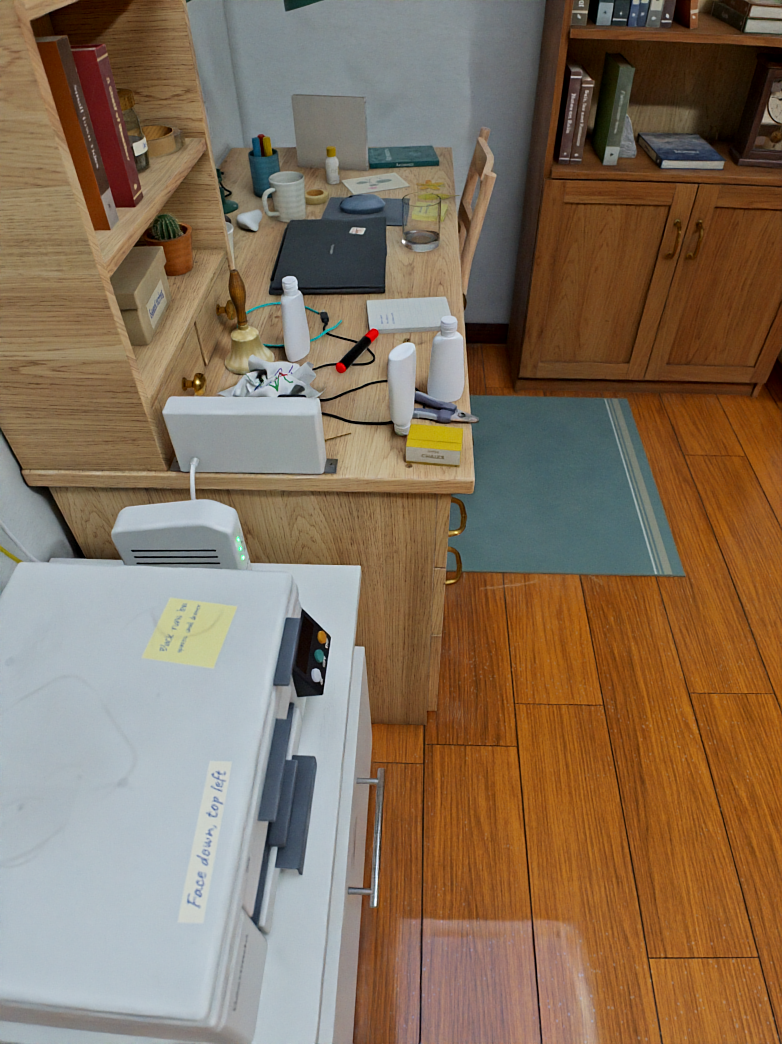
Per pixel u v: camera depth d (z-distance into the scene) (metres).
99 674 0.645
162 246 1.056
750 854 1.255
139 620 0.690
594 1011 1.084
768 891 1.207
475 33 1.810
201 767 0.580
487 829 1.300
